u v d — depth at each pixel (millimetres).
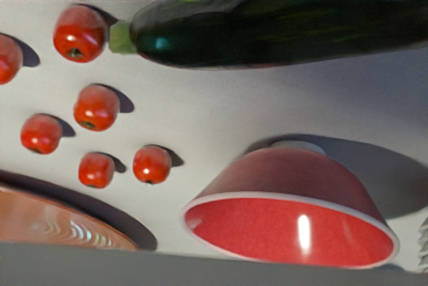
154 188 607
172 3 328
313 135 461
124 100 463
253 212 516
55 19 387
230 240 515
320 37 284
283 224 520
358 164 490
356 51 285
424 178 492
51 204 618
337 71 385
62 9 377
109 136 521
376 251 474
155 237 744
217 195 413
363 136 450
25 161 601
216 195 414
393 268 697
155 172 509
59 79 451
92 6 369
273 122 454
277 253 524
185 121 475
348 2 271
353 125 439
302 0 283
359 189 430
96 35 361
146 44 339
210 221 497
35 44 416
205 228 497
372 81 388
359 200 416
